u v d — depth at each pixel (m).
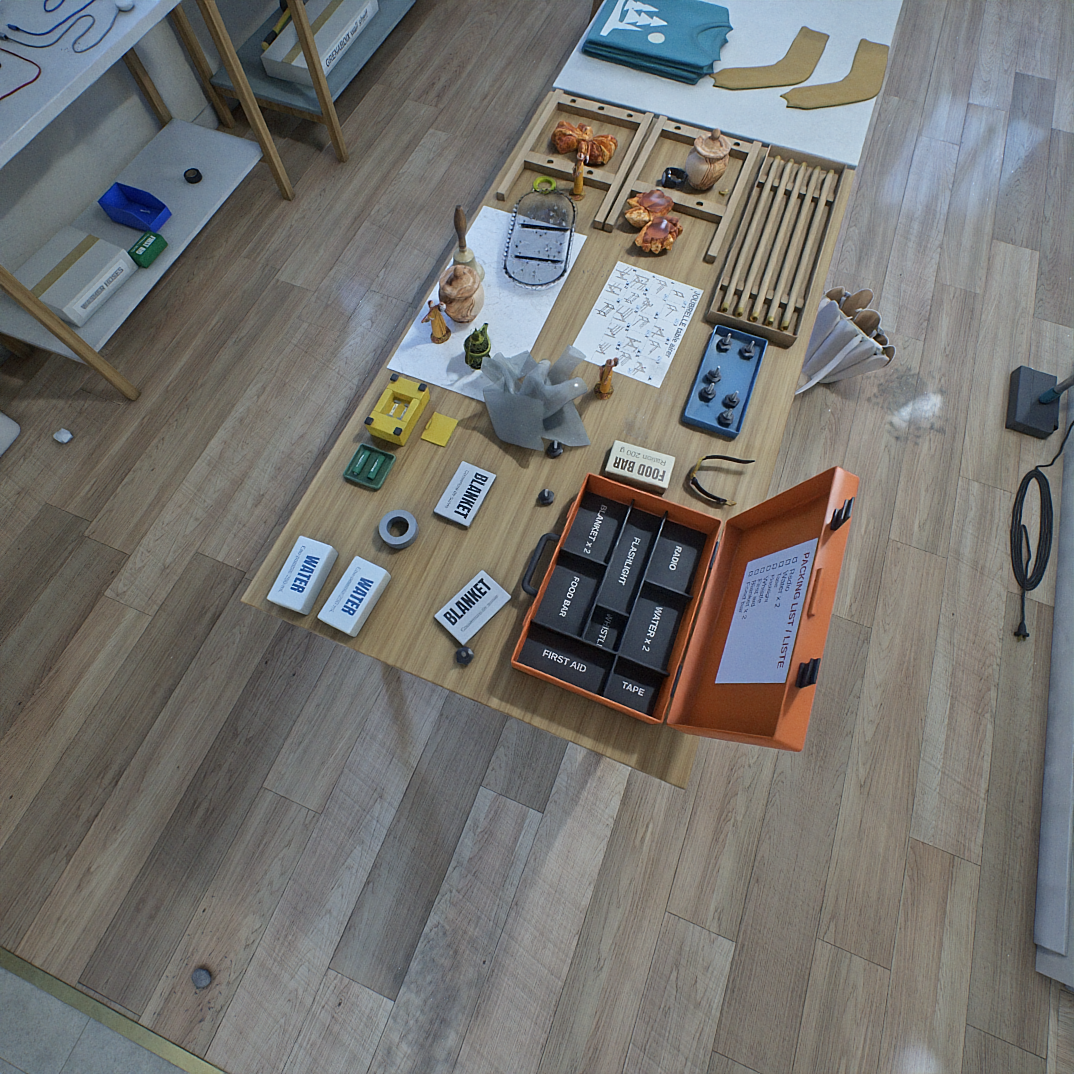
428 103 2.549
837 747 1.563
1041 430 1.892
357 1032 1.326
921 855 1.468
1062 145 2.470
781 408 1.071
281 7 2.425
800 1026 1.336
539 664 0.889
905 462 1.892
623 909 1.420
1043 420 1.902
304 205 2.312
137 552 1.759
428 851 1.464
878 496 1.845
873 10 1.540
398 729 1.573
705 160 1.215
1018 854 1.470
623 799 1.512
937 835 1.485
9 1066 1.298
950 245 2.251
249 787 1.516
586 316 1.149
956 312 2.127
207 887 1.431
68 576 1.728
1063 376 2.023
